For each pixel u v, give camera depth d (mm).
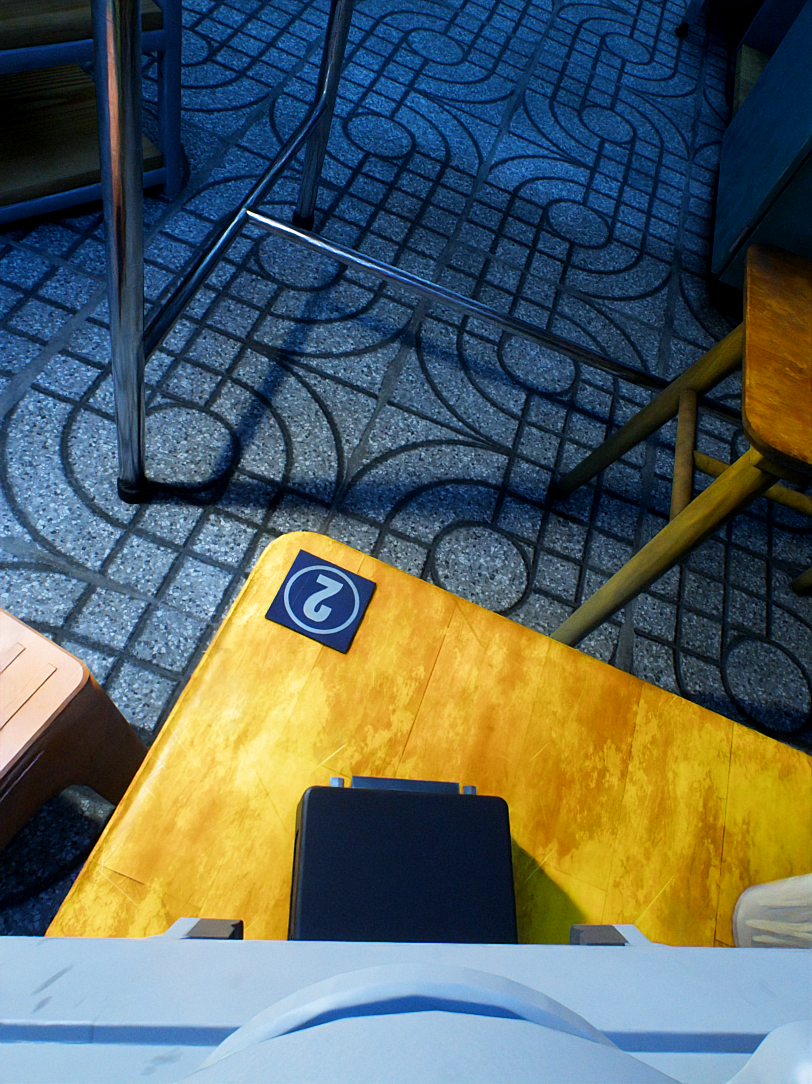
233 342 1023
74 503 838
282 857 247
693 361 1276
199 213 1138
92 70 1247
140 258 593
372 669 290
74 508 835
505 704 297
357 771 268
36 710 455
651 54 1880
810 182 1154
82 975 112
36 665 469
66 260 1018
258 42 1427
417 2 1687
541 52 1724
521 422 1092
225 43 1395
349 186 1272
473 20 1715
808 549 1114
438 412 1058
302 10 1533
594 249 1370
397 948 127
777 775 314
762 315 618
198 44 1370
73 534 819
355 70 1468
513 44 1707
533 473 1046
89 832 676
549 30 1795
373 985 75
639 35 1921
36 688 461
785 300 640
